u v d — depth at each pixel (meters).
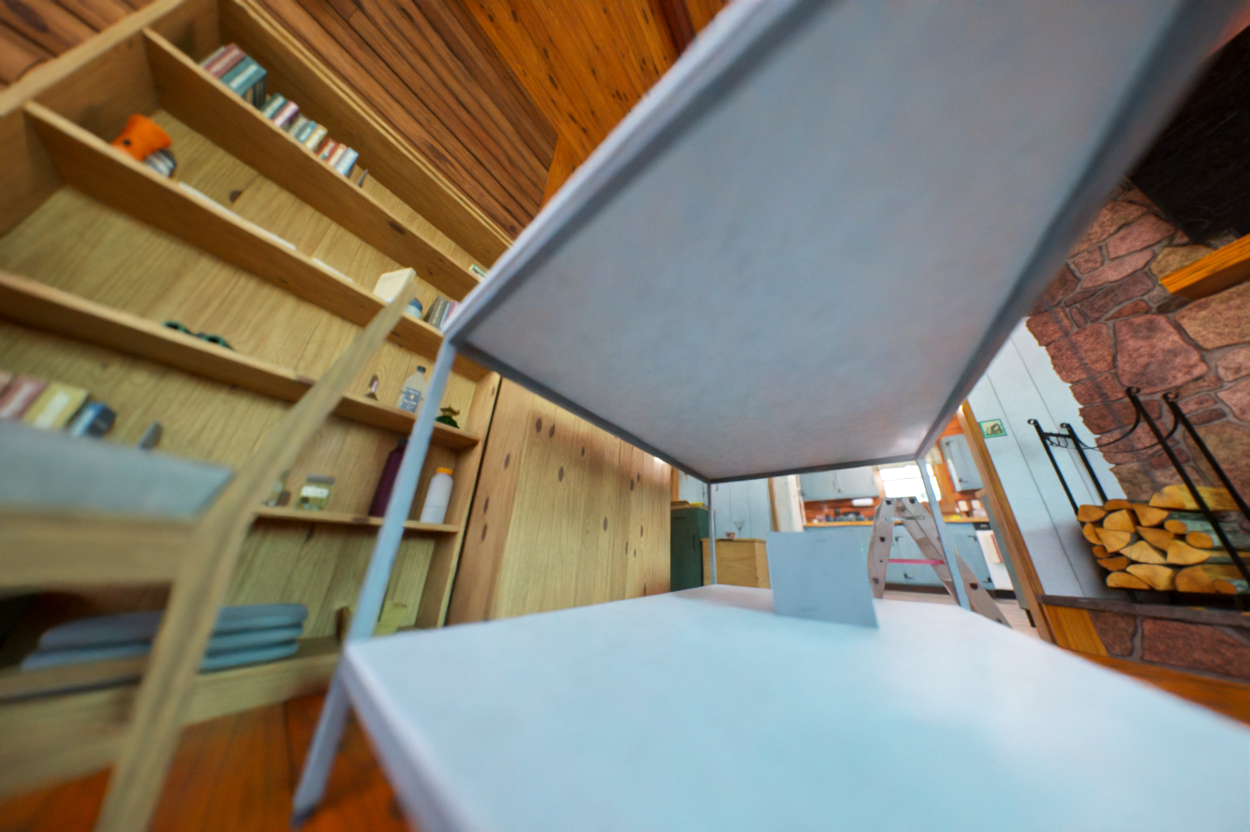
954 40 0.293
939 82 0.321
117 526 0.354
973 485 4.095
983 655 0.581
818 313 0.647
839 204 0.443
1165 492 1.238
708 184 0.429
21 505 0.306
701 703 0.368
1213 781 0.245
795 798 0.224
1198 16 0.254
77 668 0.491
